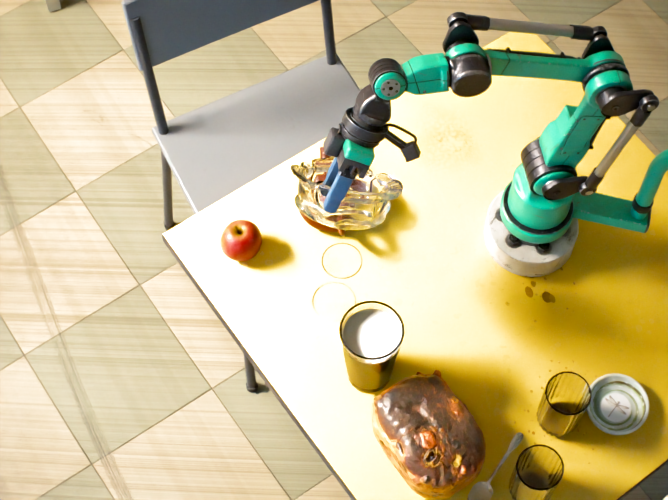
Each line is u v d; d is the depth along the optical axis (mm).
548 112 1945
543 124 1933
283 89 2319
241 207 1855
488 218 1792
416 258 1812
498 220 1790
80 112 2856
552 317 1763
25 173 2771
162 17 2055
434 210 1853
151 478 2410
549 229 1719
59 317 2588
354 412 1691
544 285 1789
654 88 2894
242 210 1853
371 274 1798
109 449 2439
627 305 1772
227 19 2132
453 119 1937
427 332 1752
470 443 1574
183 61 2930
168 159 2242
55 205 2727
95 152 2799
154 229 2696
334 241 1826
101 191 2746
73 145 2809
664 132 2830
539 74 1461
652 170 1629
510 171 1888
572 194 1641
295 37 2966
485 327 1755
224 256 1813
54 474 2411
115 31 2980
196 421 2471
